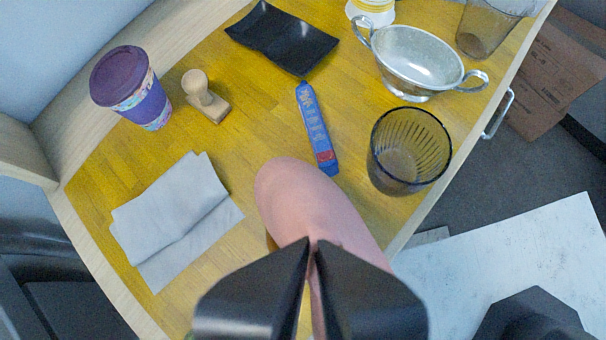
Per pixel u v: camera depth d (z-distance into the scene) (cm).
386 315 6.7
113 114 41.9
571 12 90.4
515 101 119.9
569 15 90.0
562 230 39.9
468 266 39.6
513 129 134.0
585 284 37.1
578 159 127.8
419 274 39.8
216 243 35.5
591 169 125.9
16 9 33.2
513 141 132.3
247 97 41.0
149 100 34.0
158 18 47.5
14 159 31.7
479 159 130.5
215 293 7.4
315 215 15.9
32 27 35.4
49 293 57.4
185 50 44.5
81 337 55.3
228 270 34.6
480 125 38.6
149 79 32.5
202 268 34.7
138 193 37.8
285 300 8.1
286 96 40.8
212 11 46.8
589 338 28.2
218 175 38.0
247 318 6.6
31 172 33.3
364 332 6.5
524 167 128.2
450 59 35.6
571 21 89.0
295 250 11.7
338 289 8.0
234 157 38.6
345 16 44.7
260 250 35.1
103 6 41.8
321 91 40.8
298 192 20.4
